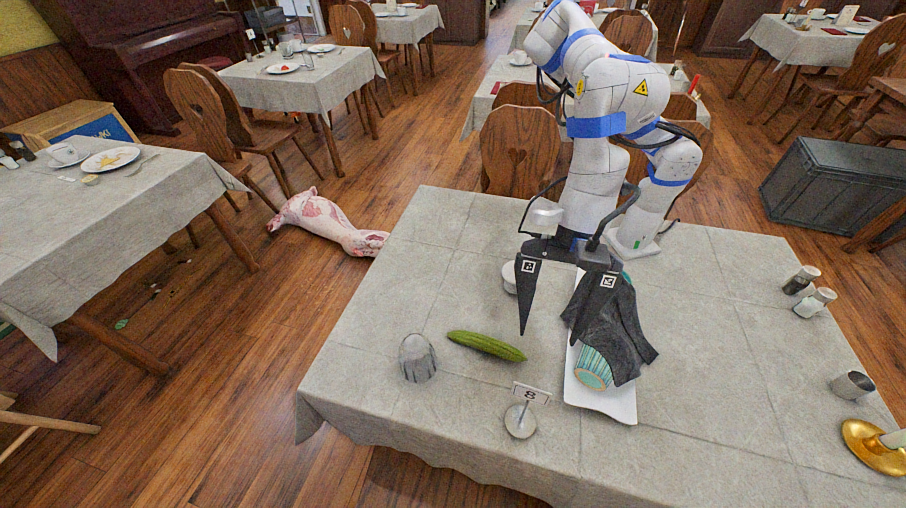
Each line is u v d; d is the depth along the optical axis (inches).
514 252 38.99
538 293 34.72
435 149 115.44
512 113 49.85
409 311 33.52
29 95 105.05
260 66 91.40
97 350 63.77
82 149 59.73
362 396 27.68
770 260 37.16
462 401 27.20
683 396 27.05
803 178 77.11
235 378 59.22
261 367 60.56
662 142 29.34
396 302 34.34
